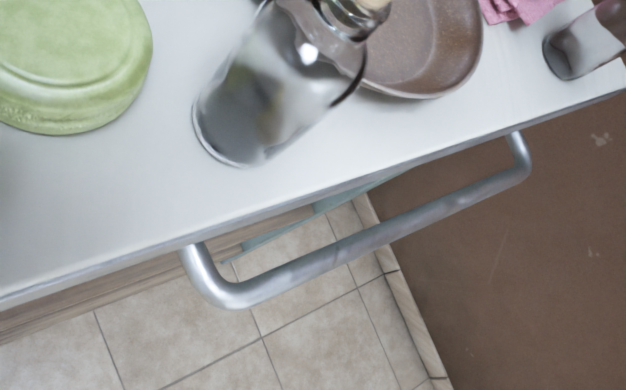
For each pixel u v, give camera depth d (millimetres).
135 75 167
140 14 175
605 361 930
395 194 1238
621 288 870
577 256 920
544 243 965
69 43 157
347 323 1246
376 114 256
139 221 178
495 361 1142
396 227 351
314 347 1179
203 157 198
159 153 189
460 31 290
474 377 1206
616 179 828
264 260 1178
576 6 424
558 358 1010
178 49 207
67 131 167
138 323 996
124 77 164
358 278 1304
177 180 189
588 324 938
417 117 272
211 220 192
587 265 909
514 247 1019
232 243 693
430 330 1279
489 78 318
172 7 211
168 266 638
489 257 1074
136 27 171
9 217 157
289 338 1153
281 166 216
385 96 263
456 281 1165
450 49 286
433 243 1186
